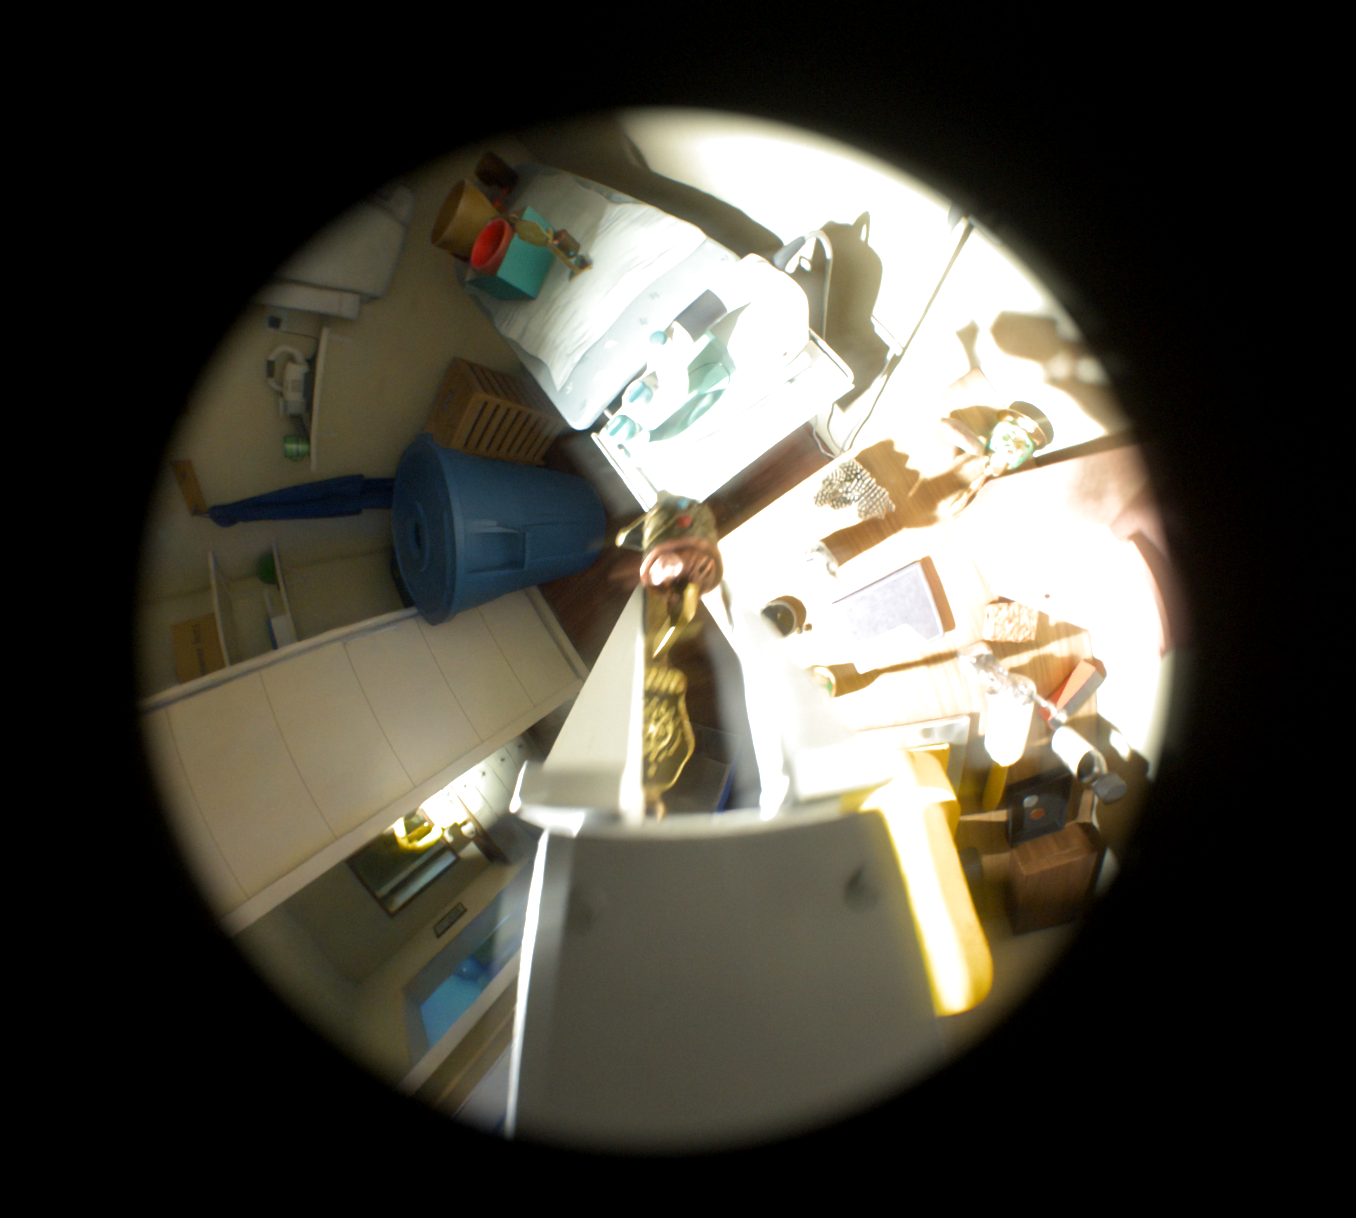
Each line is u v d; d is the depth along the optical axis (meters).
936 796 0.222
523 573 1.090
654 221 0.219
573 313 0.336
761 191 0.150
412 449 0.725
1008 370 0.113
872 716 0.319
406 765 0.875
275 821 0.433
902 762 0.277
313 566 1.173
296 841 0.458
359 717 0.810
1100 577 0.064
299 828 0.484
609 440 0.414
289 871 0.396
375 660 0.943
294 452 0.604
